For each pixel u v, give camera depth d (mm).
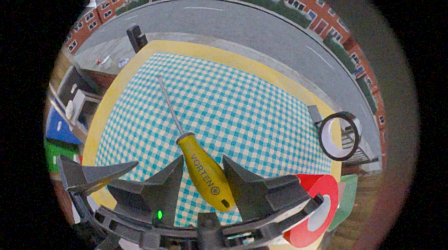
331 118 147
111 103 120
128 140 114
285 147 162
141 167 110
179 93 153
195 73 171
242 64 201
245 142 151
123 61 381
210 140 142
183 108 148
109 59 360
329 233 845
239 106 166
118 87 131
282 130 170
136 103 133
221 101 163
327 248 589
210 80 171
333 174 172
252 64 207
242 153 144
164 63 166
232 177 92
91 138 87
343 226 669
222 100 164
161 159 121
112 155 99
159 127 132
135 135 120
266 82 196
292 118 183
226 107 162
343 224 700
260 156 149
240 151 144
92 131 91
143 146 119
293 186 55
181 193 114
